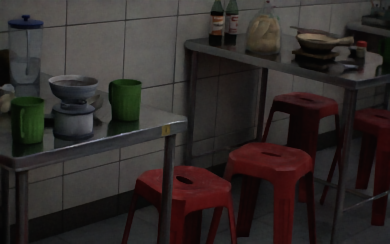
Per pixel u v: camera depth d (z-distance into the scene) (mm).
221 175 3868
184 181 2656
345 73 2951
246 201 3170
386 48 3200
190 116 3516
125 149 3334
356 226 3431
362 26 4283
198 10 3464
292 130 4026
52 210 3110
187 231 2854
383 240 3295
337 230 3038
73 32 2977
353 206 3099
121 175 3353
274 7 3662
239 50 3265
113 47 3146
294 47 3428
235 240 2603
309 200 3025
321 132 4465
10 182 2921
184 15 3409
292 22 4008
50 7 2868
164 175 2224
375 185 3435
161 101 3428
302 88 4215
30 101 1927
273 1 3848
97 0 3026
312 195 2985
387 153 3420
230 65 3718
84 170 3189
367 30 4266
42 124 1895
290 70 3038
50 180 3066
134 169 3403
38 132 1884
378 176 3429
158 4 3274
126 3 3143
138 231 3245
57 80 2322
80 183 3188
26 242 1880
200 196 2469
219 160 3828
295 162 2828
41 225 3084
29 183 2993
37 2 2819
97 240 3132
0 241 2951
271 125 4082
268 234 3297
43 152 1834
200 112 3638
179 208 2442
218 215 2900
